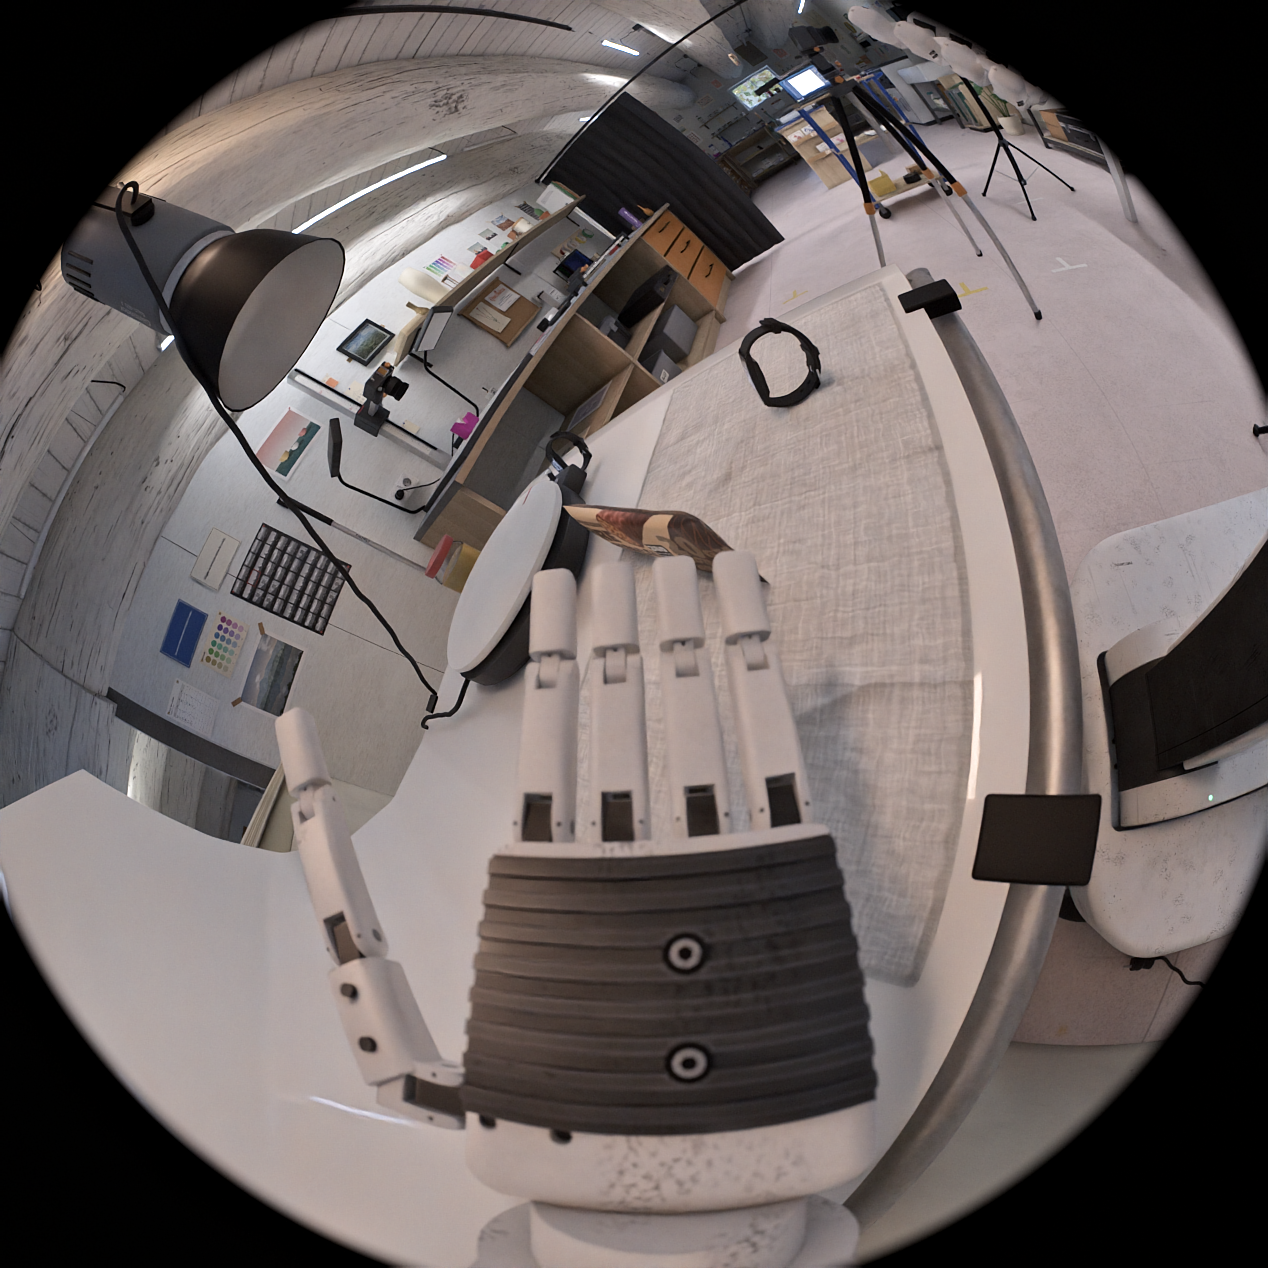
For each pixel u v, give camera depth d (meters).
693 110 3.042
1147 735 0.160
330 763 1.239
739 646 0.117
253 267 0.140
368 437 1.402
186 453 0.855
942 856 0.099
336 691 1.290
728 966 0.054
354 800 1.106
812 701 0.166
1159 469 0.325
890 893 0.106
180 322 0.132
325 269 0.237
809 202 2.250
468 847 0.326
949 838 0.100
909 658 0.139
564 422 1.998
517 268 1.895
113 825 0.190
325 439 1.280
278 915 0.279
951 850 0.097
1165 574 0.188
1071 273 0.463
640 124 1.416
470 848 0.323
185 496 0.895
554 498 0.392
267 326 0.253
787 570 0.206
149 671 0.790
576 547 0.377
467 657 0.396
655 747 0.226
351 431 1.352
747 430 0.281
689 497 0.303
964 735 0.111
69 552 0.493
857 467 0.192
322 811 0.090
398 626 1.472
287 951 0.227
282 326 0.265
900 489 0.167
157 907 0.158
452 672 0.599
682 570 0.125
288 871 0.375
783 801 0.089
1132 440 0.387
